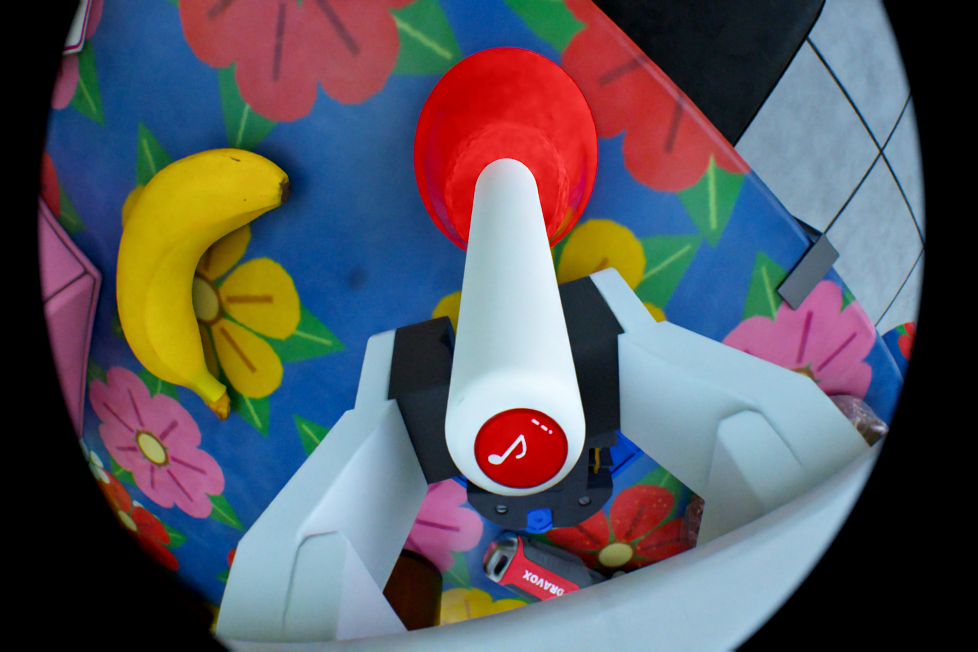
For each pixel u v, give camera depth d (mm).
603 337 56
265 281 203
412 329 67
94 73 174
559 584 231
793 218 181
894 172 879
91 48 171
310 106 176
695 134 170
